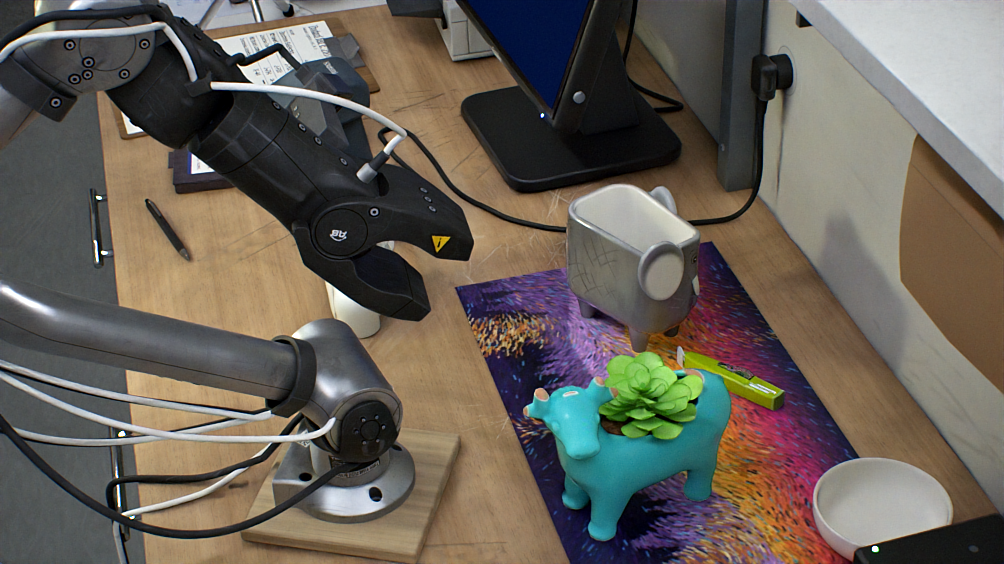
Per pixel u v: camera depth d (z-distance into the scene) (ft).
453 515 4.314
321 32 6.787
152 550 4.244
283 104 5.080
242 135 3.497
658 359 4.280
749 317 5.003
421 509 4.276
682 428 4.066
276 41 6.731
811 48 4.964
